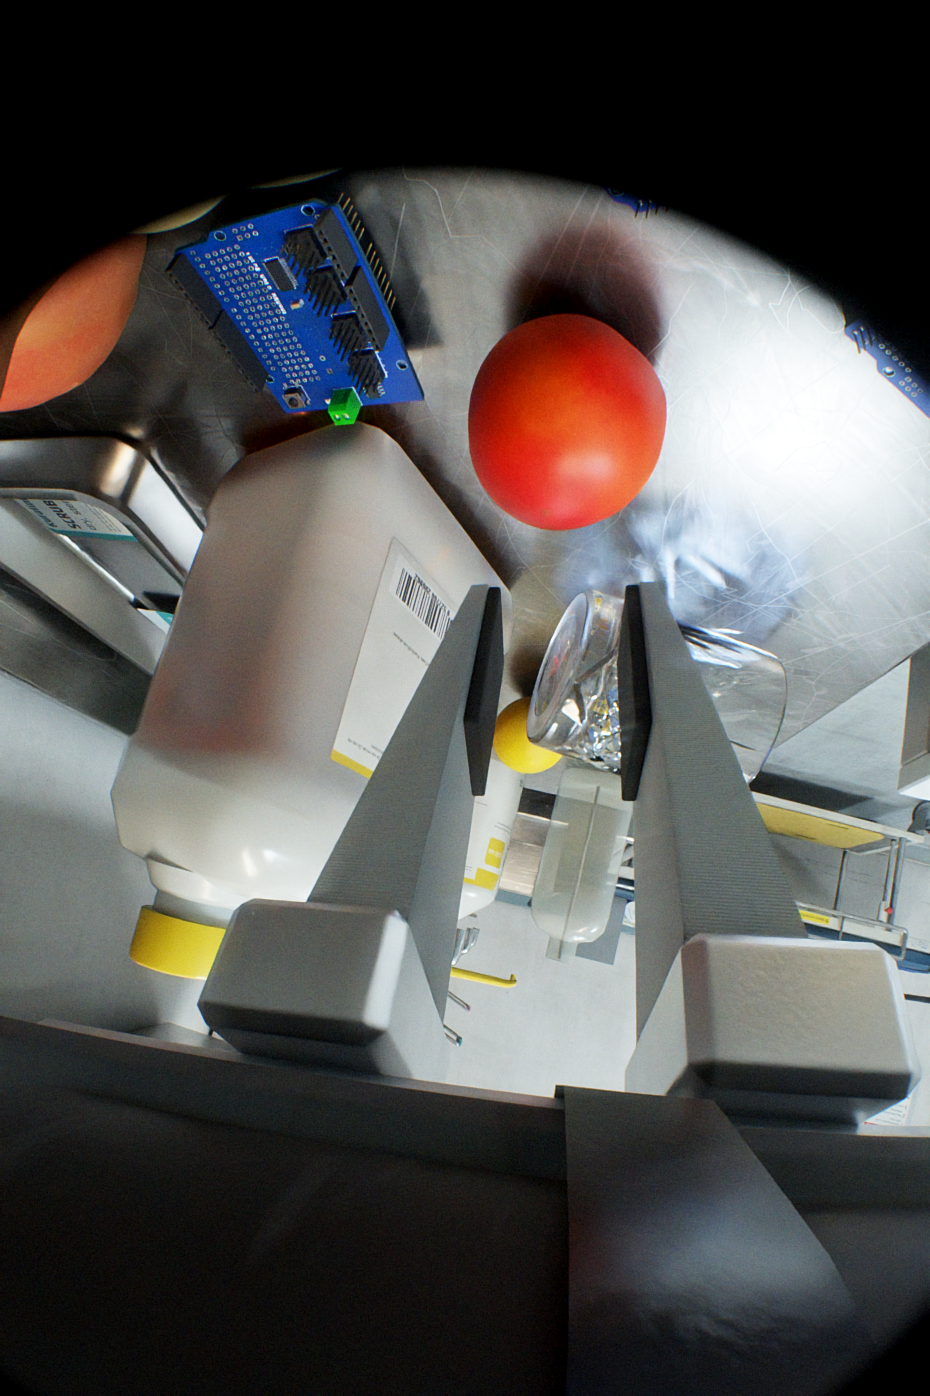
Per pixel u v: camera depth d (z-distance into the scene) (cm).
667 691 7.0
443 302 15.1
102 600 38.7
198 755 19.4
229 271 13.9
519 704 39.8
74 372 13.4
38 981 48.3
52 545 33.2
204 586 22.0
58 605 35.6
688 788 5.9
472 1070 334.3
